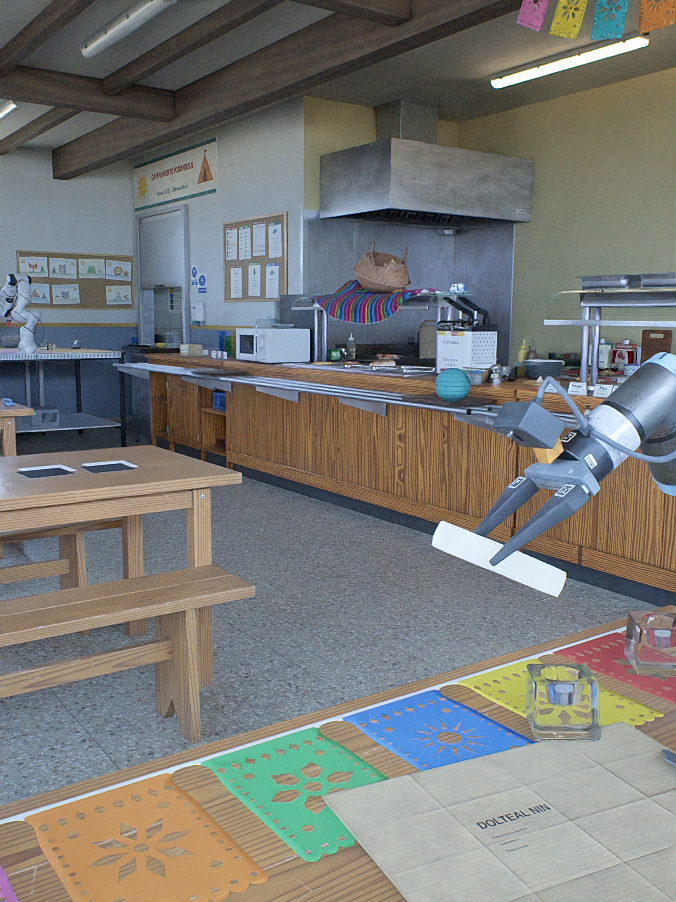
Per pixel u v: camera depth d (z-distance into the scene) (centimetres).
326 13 508.2
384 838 85.6
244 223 787.2
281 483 641.7
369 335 765.4
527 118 724.8
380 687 298.1
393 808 90.8
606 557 399.2
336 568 438.7
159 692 274.9
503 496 98.8
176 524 528.4
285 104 719.6
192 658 255.5
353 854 83.9
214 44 567.9
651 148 632.3
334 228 730.1
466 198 684.6
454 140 791.7
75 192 957.7
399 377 514.9
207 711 279.0
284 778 97.6
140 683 299.7
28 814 90.1
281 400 624.5
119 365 780.9
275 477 648.1
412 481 511.0
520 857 82.7
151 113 676.7
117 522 345.7
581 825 88.0
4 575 335.3
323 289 731.8
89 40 553.5
